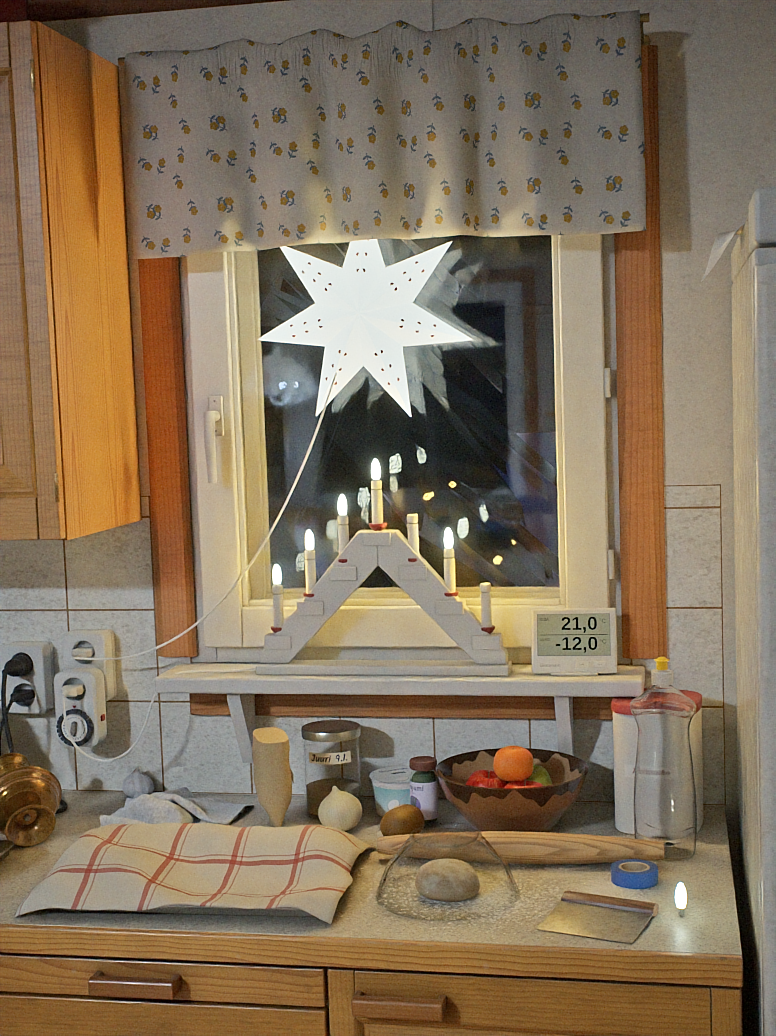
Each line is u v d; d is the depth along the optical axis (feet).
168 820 7.234
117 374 7.490
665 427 7.221
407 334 7.207
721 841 6.786
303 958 5.767
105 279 7.355
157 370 7.659
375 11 7.303
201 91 7.092
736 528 6.841
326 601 7.359
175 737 7.894
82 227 7.081
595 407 7.204
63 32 7.632
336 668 7.338
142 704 7.913
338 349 7.265
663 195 7.115
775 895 5.174
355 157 6.988
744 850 6.609
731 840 7.356
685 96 7.050
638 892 6.152
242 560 7.673
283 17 7.397
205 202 7.159
